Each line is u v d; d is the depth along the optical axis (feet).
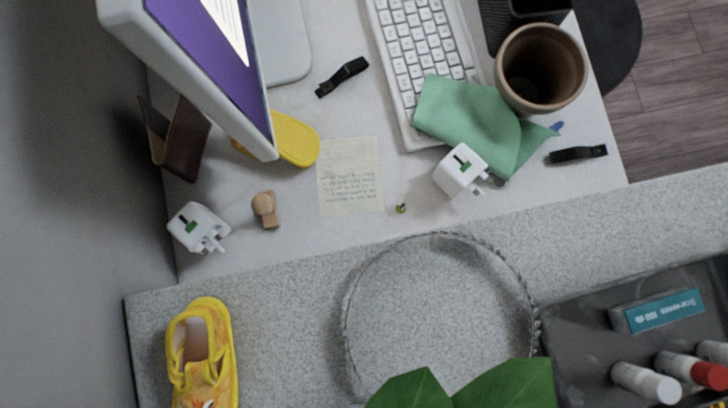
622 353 1.484
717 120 4.715
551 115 2.169
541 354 1.492
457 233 1.469
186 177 2.002
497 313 1.512
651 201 1.572
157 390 1.469
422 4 2.176
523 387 0.951
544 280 1.529
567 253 1.543
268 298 1.516
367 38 2.225
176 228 1.833
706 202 1.572
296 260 1.537
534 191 2.111
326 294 1.519
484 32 2.220
